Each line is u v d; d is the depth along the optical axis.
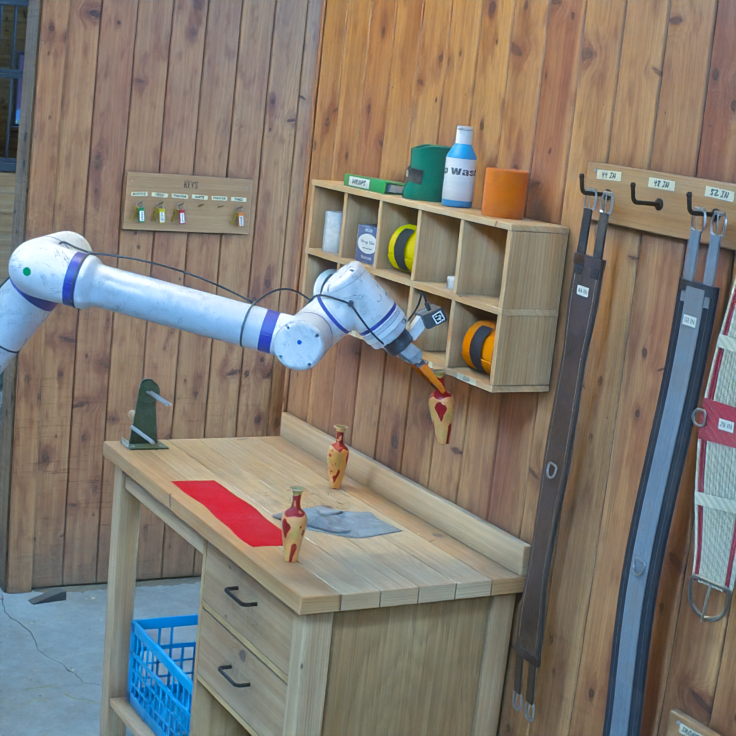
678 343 2.526
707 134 2.549
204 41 4.892
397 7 3.507
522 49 3.044
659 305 2.669
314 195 3.575
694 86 2.576
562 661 2.932
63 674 4.351
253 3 4.945
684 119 2.601
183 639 4.743
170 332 5.069
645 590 2.601
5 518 4.933
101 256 4.879
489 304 2.908
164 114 4.879
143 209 4.875
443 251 3.179
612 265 2.789
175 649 4.651
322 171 3.849
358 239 3.414
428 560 3.072
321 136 3.854
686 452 2.513
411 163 3.213
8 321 2.976
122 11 4.721
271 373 5.308
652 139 2.684
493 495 3.151
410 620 2.947
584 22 2.861
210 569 3.244
